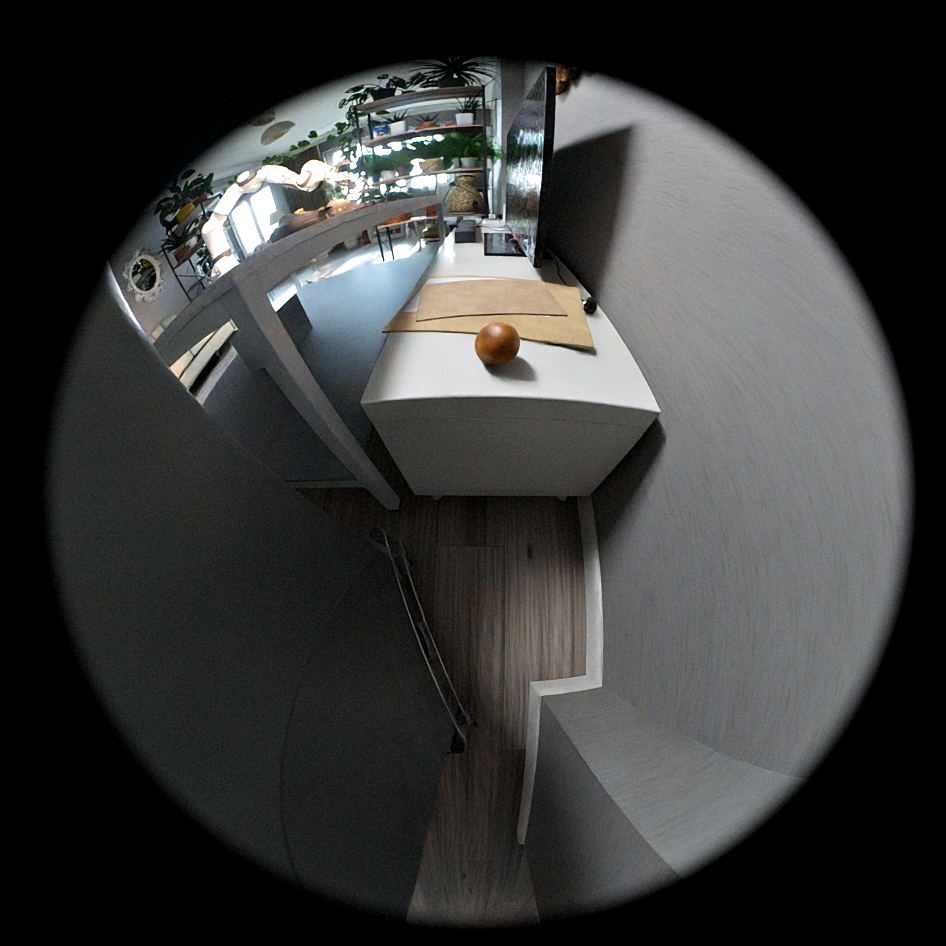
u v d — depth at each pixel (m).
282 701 0.084
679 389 0.288
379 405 0.326
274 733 0.062
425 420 0.361
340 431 0.393
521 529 0.714
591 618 0.574
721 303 0.152
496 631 0.603
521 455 0.448
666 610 0.311
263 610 0.113
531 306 0.409
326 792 0.059
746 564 0.170
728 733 0.095
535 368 0.337
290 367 0.242
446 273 0.523
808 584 0.077
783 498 0.124
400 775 0.135
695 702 0.179
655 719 0.242
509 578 0.660
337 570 0.249
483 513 0.735
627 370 0.343
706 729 0.133
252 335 0.176
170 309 0.739
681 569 0.292
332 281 1.184
